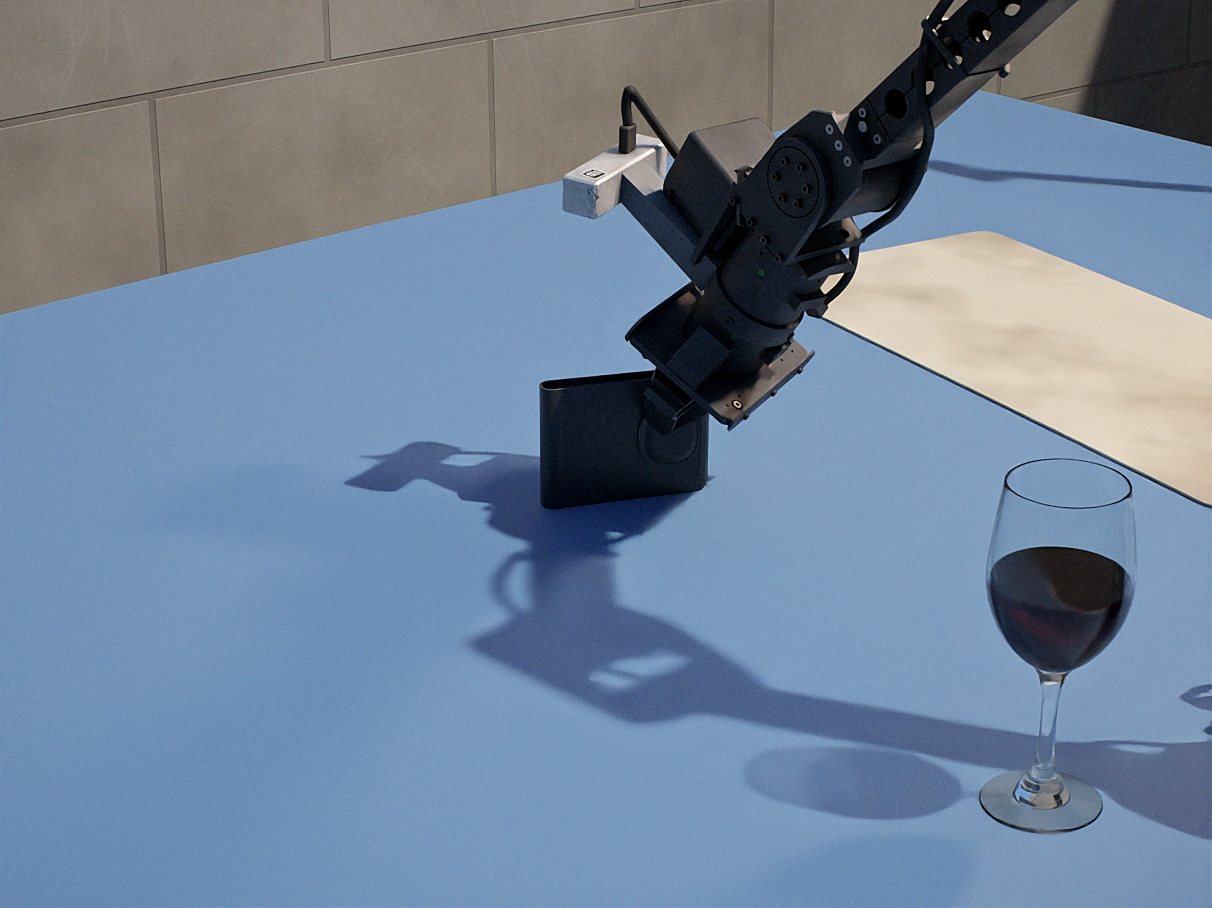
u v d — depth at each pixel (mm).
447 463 1595
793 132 1349
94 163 2176
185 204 2251
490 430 1650
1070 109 3034
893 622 1358
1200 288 1934
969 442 1618
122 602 1396
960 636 1340
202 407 1700
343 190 2362
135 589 1413
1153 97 3139
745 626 1357
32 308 1921
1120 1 3036
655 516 1507
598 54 2514
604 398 1500
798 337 1826
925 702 1266
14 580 1426
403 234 2099
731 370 1458
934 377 1740
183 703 1276
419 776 1200
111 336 1851
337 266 2013
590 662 1317
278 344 1827
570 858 1124
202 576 1430
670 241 1455
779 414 1672
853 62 2758
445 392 1722
